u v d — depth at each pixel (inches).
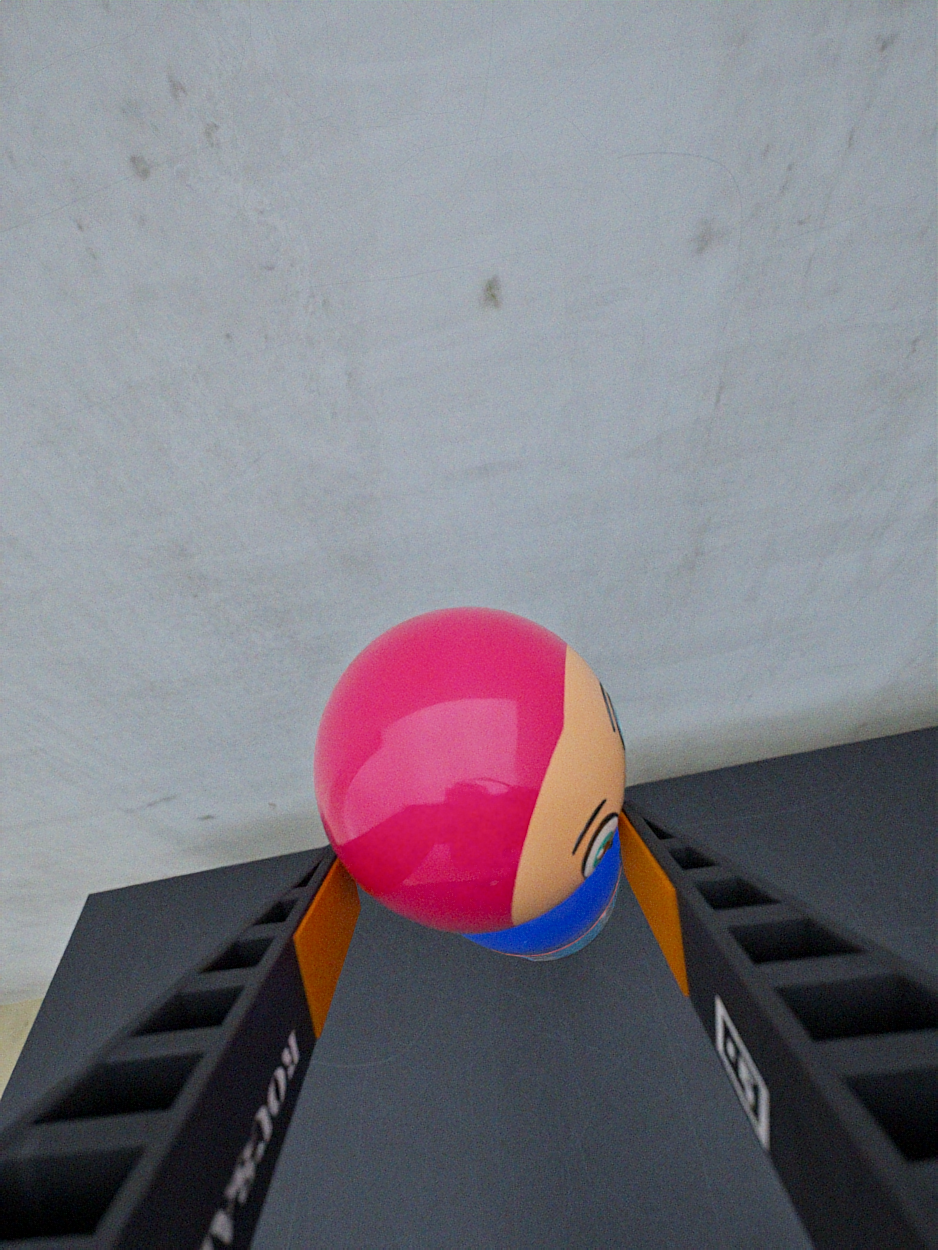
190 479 10.63
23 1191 2.19
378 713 3.65
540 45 6.68
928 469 12.85
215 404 9.56
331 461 10.71
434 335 9.12
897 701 22.64
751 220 8.41
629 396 10.43
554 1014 14.65
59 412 9.34
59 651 13.96
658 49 6.83
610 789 3.80
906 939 14.37
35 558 11.63
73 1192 2.18
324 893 4.01
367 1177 12.96
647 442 11.28
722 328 9.64
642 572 14.41
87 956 18.57
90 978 17.97
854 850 16.26
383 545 12.55
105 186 7.18
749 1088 2.54
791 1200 2.30
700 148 7.64
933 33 7.05
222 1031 2.66
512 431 10.69
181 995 3.04
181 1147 2.15
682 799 18.55
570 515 12.56
